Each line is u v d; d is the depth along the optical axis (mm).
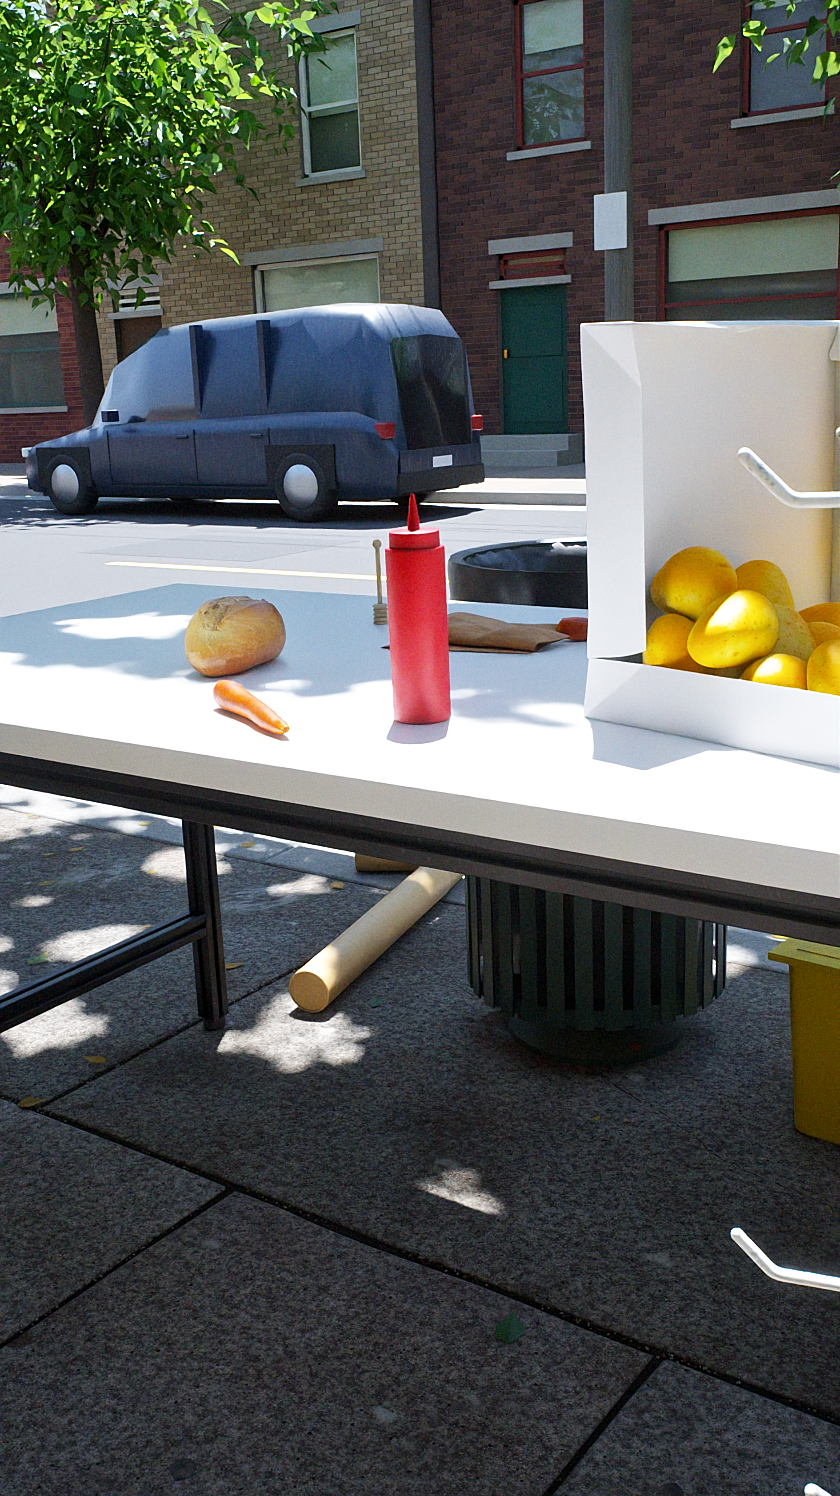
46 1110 2240
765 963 2671
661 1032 2377
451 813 1107
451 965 2722
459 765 1174
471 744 1239
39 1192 2007
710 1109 2155
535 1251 1824
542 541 2434
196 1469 1480
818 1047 2014
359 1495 1437
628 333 1194
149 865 3370
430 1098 2223
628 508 1244
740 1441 1488
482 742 1245
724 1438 1493
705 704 1217
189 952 2839
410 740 1262
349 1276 1790
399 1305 1729
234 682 1404
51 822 3742
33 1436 1537
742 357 1377
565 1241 1842
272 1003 2588
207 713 1400
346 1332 1684
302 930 2930
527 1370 1607
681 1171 1992
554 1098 2207
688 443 1345
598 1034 2371
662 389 1310
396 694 1321
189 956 2819
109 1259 1844
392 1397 1573
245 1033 2472
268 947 2848
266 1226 1904
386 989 2627
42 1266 1836
